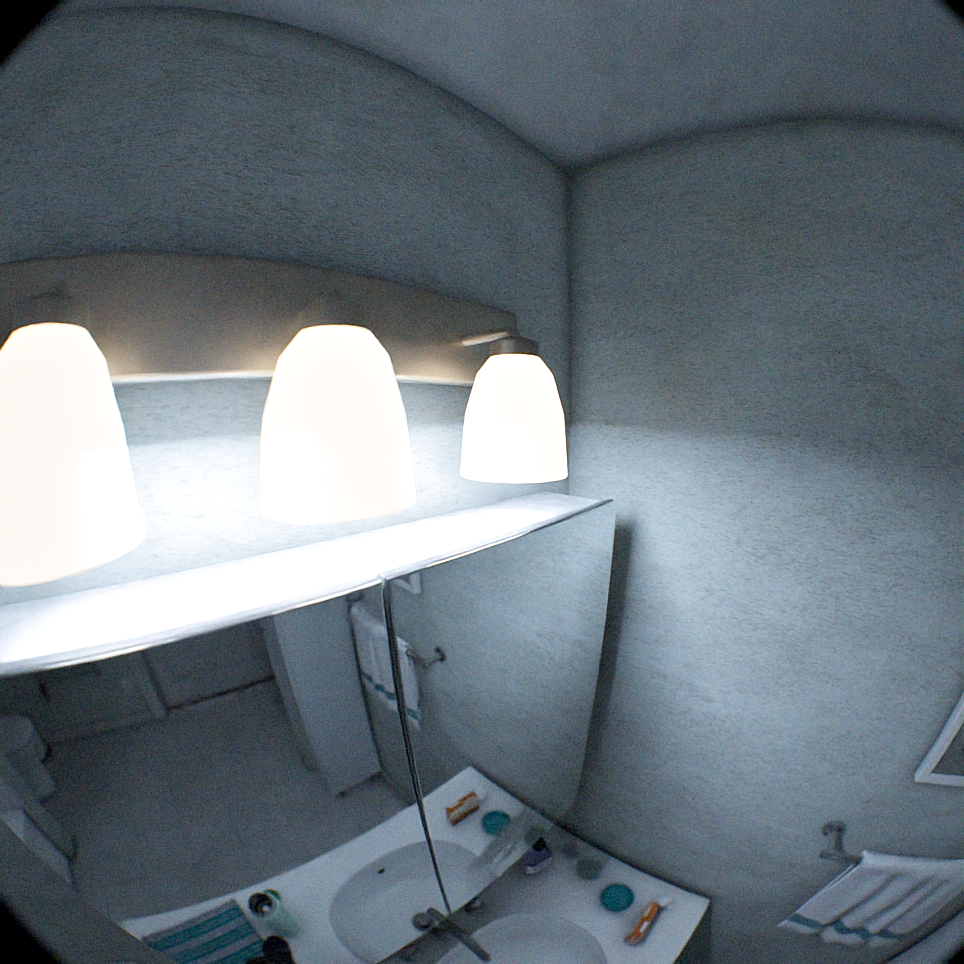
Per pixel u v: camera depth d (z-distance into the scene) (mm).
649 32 225
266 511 225
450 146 393
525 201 513
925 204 207
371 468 229
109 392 138
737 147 375
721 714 517
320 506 215
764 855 425
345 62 253
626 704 648
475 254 459
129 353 191
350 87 272
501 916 523
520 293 533
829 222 323
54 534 97
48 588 159
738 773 489
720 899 472
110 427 135
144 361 202
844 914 205
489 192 457
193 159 192
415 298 380
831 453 389
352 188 318
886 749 306
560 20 228
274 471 216
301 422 209
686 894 516
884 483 339
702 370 500
